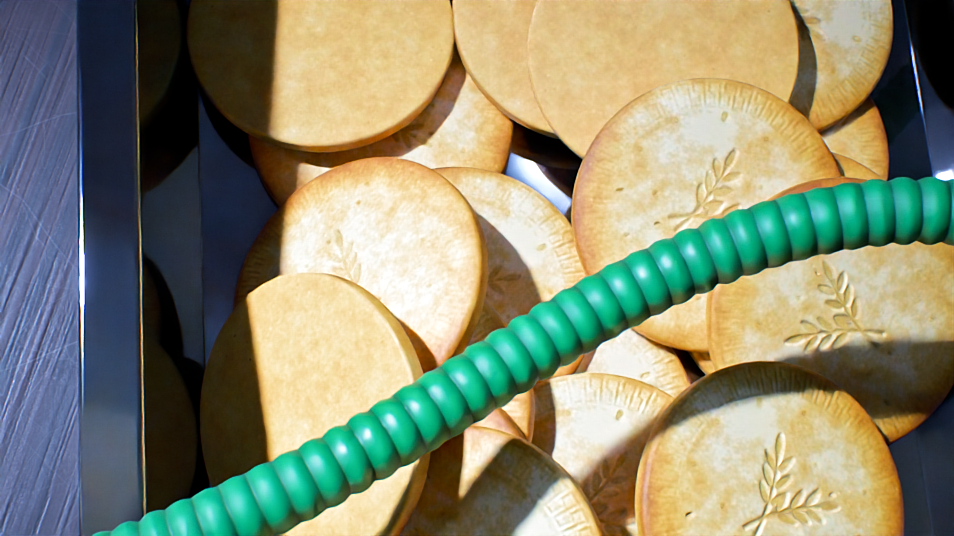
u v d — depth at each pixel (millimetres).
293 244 374
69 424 375
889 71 411
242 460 358
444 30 395
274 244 377
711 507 345
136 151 331
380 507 334
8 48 402
